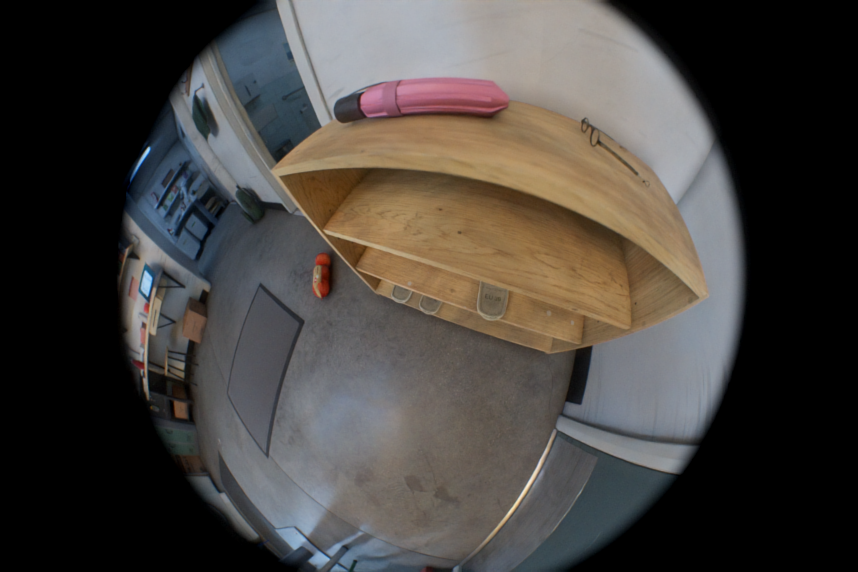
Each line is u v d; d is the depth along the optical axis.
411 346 0.610
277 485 0.255
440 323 0.636
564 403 0.436
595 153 0.122
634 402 0.156
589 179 0.098
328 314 0.694
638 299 0.180
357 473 0.384
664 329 0.145
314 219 0.324
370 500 0.316
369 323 0.661
